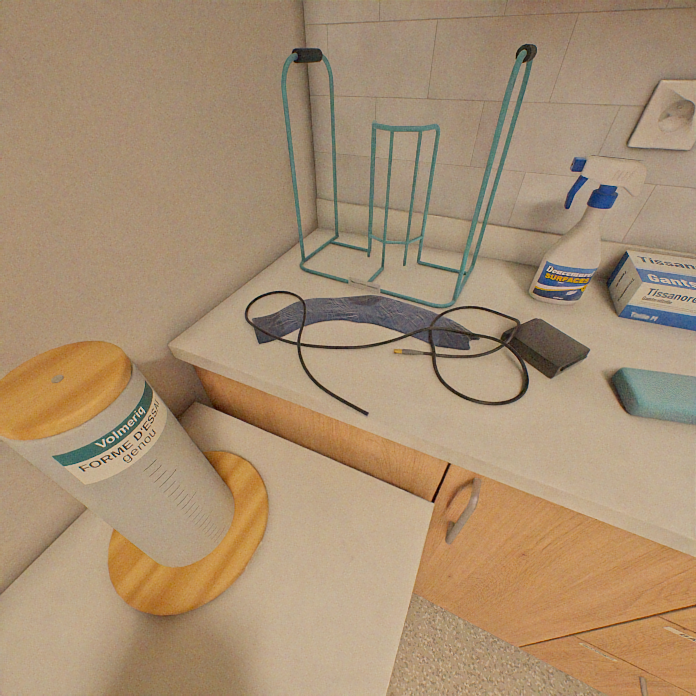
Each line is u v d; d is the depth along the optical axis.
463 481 0.441
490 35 0.497
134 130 0.382
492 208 0.647
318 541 0.427
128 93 0.365
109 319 0.418
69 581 0.398
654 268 0.529
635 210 0.556
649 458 0.358
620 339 0.504
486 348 0.493
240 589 0.390
